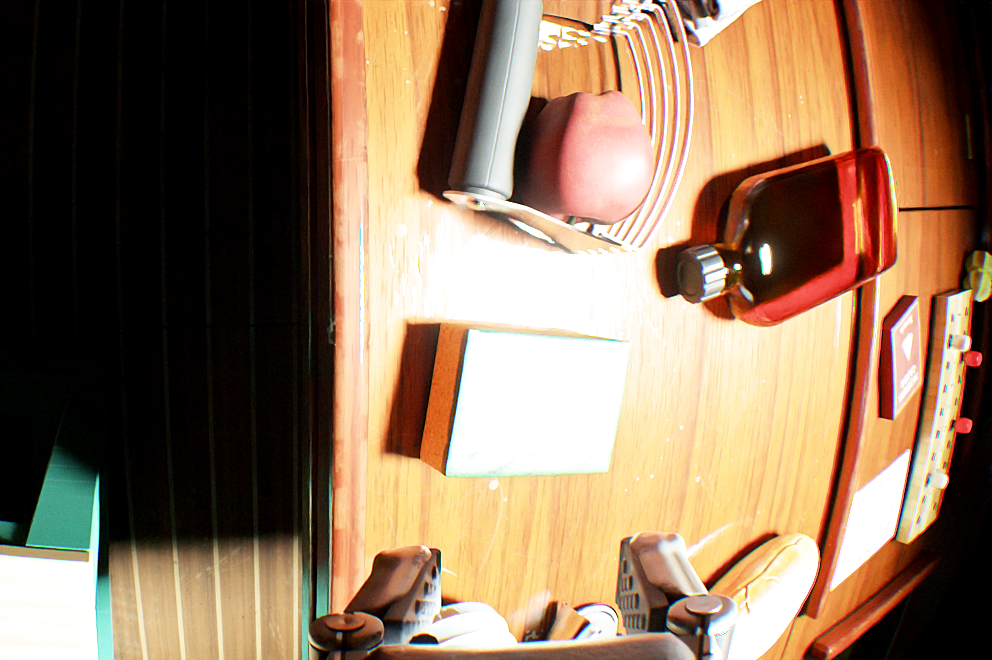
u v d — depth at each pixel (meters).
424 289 0.336
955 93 0.480
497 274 0.344
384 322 0.332
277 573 1.059
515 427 0.309
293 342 1.077
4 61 1.002
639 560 0.104
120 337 1.025
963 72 0.490
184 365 1.043
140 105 1.042
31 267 1.002
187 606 1.027
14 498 0.746
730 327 0.379
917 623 0.916
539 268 0.350
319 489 0.314
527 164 0.315
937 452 0.429
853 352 0.414
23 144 1.005
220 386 1.052
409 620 0.100
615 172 0.288
